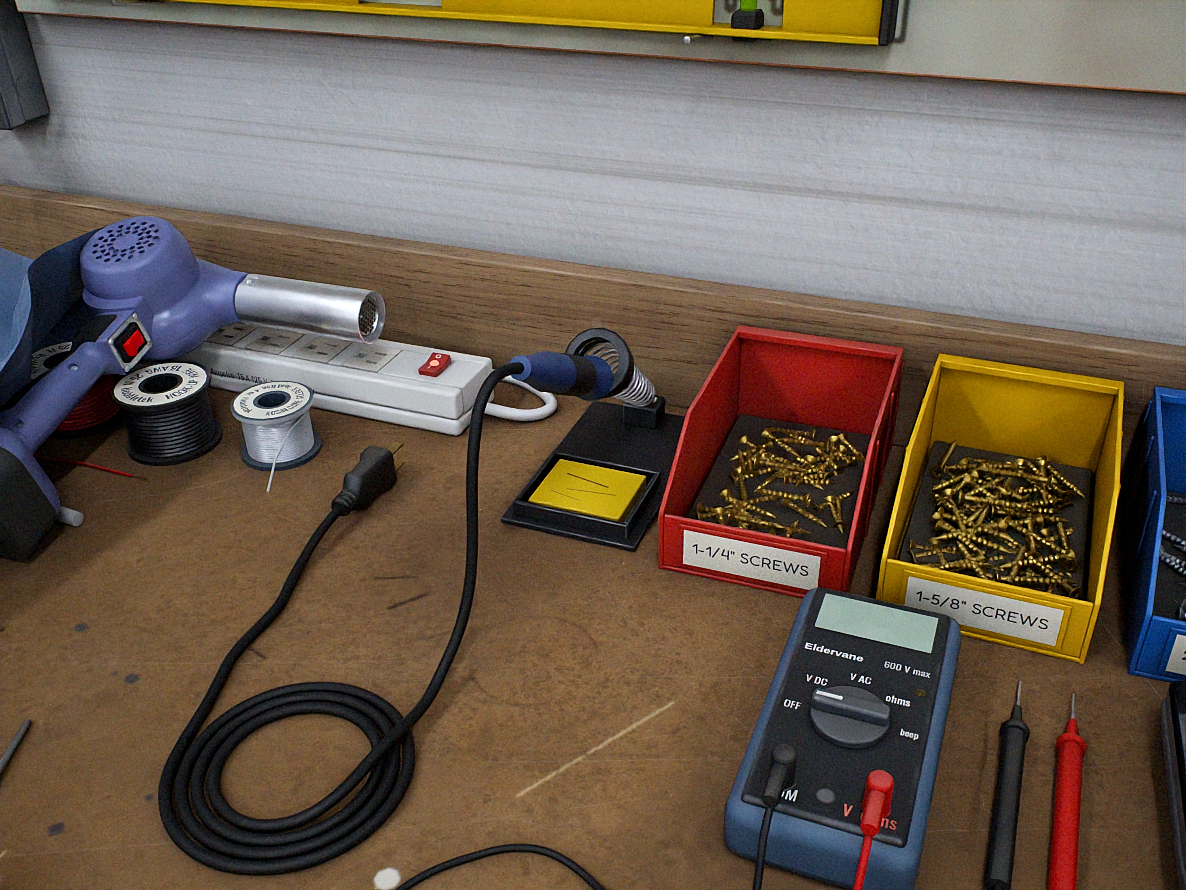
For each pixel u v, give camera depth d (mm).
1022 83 613
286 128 829
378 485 689
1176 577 598
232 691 557
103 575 637
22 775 514
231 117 842
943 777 501
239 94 829
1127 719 527
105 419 776
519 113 752
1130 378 654
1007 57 608
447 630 591
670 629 588
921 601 576
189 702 551
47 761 521
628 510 665
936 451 696
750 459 697
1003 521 619
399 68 769
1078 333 666
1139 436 655
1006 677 553
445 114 774
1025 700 539
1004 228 672
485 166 782
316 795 500
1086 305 677
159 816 492
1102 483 624
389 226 839
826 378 716
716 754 515
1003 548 602
